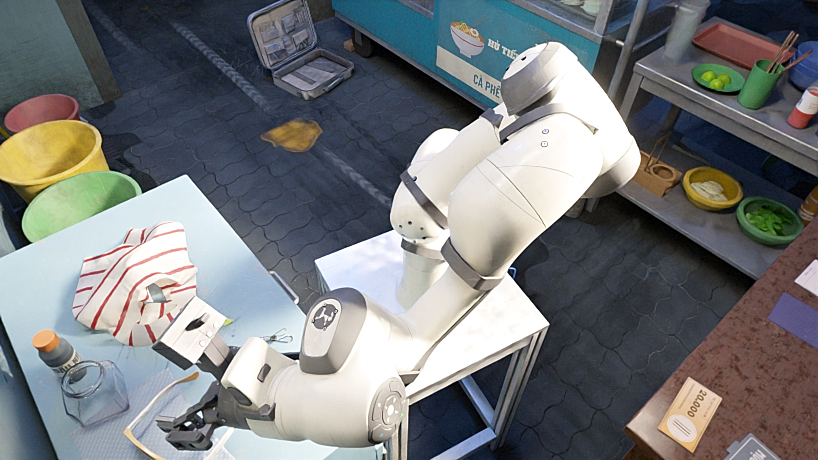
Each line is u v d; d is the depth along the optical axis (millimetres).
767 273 1219
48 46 2596
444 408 1799
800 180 2605
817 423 985
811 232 1308
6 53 2500
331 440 576
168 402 906
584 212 2432
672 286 2159
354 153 2683
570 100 644
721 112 1755
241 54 3298
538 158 586
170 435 670
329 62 3242
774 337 1106
